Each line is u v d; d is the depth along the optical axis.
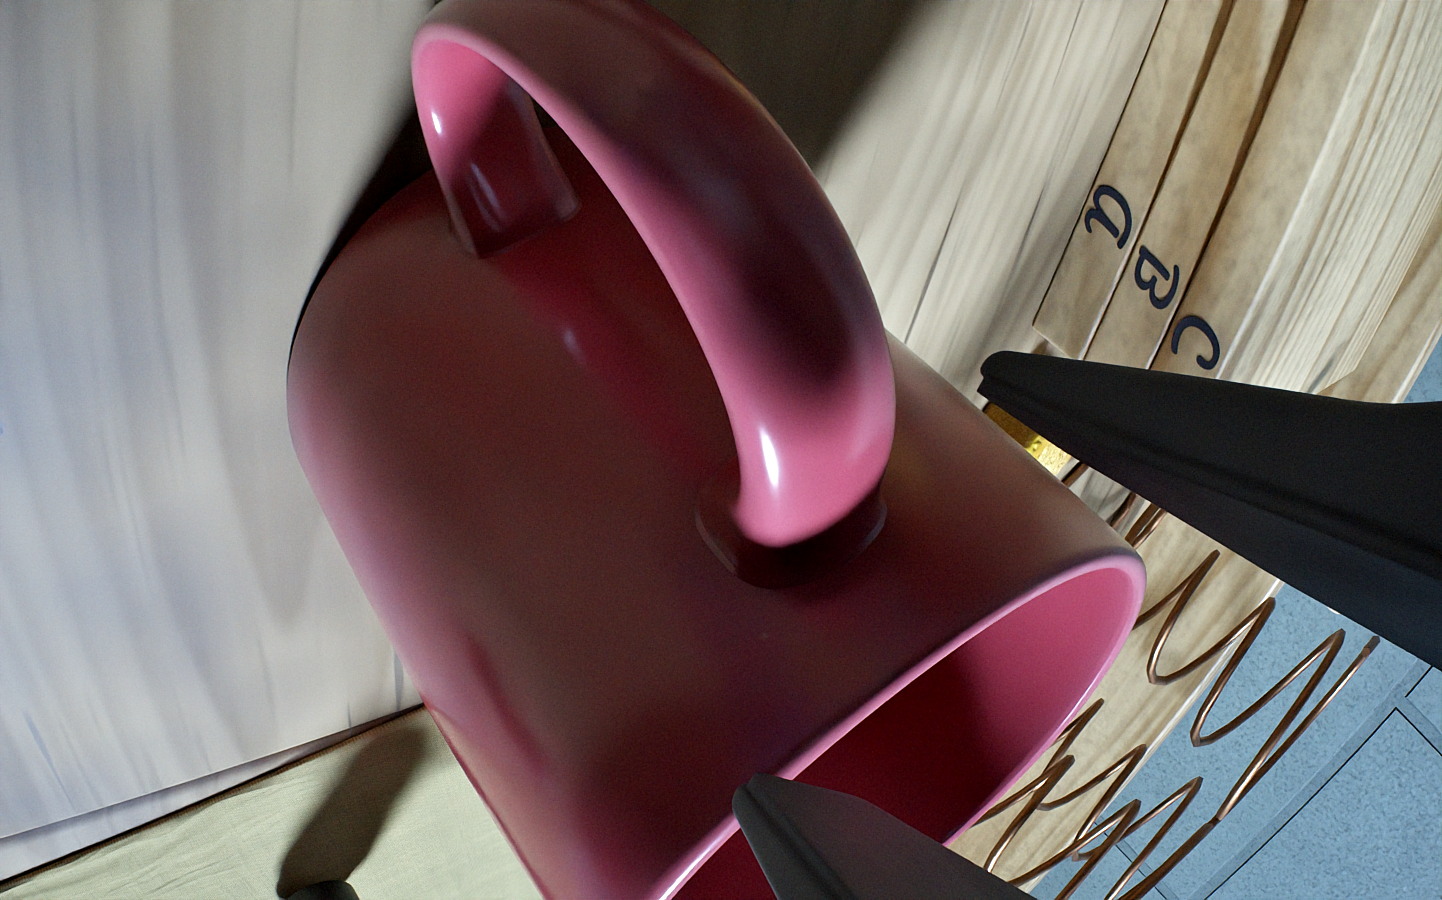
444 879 0.277
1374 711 0.409
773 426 0.077
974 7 0.181
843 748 0.161
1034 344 0.280
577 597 0.099
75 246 0.112
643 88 0.076
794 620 0.090
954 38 0.184
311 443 0.139
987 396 0.065
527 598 0.103
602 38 0.079
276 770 0.203
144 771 0.178
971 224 0.226
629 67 0.077
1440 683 0.378
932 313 0.239
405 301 0.126
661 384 0.108
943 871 0.067
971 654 0.154
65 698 0.154
